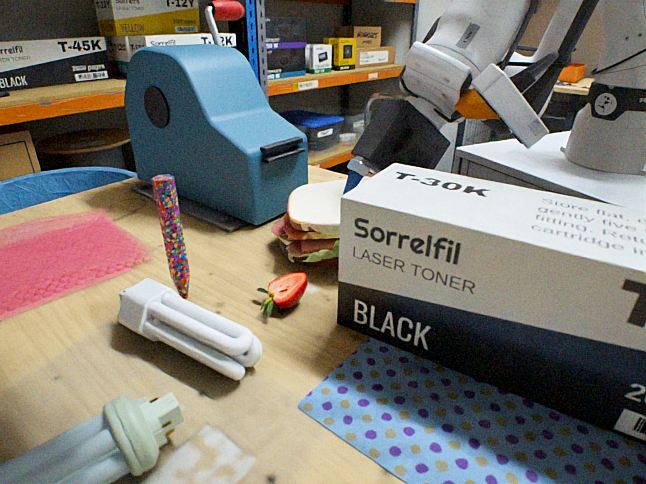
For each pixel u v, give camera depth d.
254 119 0.557
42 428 0.269
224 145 0.516
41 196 0.968
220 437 0.268
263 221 0.550
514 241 0.254
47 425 0.272
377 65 2.143
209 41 1.296
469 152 0.786
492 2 0.426
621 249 0.242
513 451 0.258
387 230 0.303
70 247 0.494
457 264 0.282
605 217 0.284
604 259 0.231
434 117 0.453
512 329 0.278
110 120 1.564
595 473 0.242
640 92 0.631
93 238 0.500
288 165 0.557
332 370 0.323
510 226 0.269
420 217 0.284
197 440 0.266
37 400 0.290
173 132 0.576
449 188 0.331
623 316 0.235
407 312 0.322
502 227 0.268
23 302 0.391
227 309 0.391
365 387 0.306
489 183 0.343
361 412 0.286
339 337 0.357
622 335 0.239
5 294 0.380
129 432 0.223
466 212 0.289
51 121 1.404
